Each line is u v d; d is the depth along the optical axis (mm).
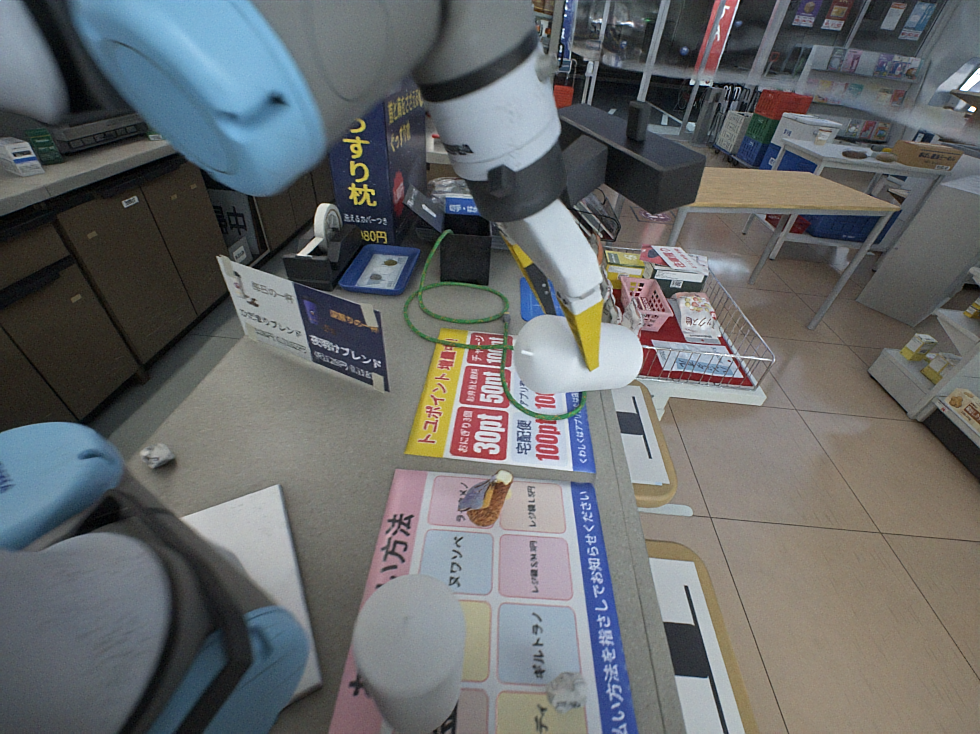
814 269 3105
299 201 2707
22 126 1310
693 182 219
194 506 437
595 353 320
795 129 4456
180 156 1707
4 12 125
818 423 1787
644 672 352
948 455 1695
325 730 307
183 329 1814
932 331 2509
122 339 1516
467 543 428
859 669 1065
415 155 1034
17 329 1170
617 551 435
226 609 177
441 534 433
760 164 5225
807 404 1880
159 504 246
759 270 2740
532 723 319
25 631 121
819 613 1169
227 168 127
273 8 102
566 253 228
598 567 419
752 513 1412
